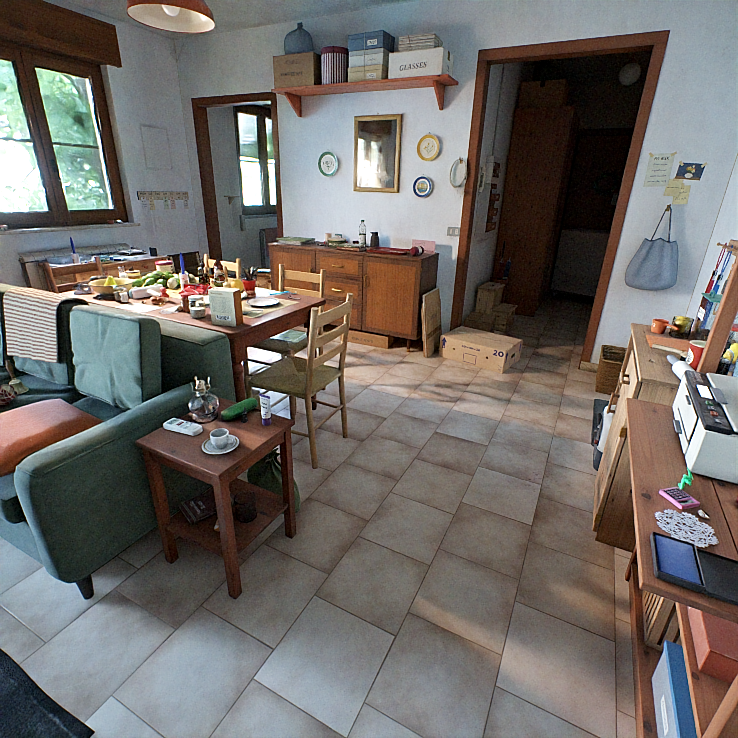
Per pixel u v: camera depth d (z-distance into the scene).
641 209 3.105
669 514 0.915
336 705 1.242
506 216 4.932
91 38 3.700
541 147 4.551
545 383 3.383
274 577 1.641
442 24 3.286
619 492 1.742
